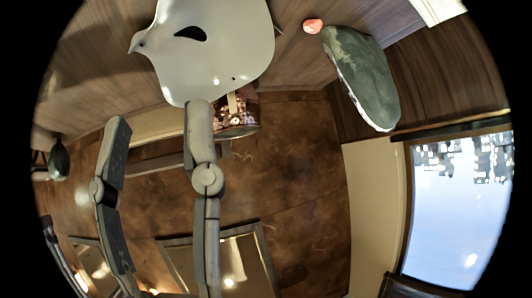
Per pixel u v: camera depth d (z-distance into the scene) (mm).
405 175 636
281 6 114
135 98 198
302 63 252
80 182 444
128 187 610
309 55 226
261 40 127
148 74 159
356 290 934
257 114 240
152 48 107
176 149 726
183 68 155
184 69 156
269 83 318
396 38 153
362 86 151
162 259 628
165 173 698
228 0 85
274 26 141
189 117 62
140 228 609
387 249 697
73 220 345
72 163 413
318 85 372
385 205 738
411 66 428
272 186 874
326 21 141
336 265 991
